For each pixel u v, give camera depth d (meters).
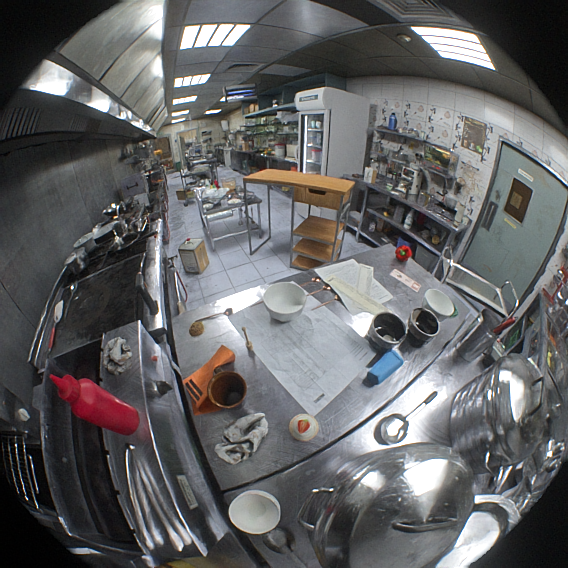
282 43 0.959
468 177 1.345
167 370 0.561
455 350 0.544
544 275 0.766
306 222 2.163
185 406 1.233
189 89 2.259
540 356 0.398
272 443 0.402
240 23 0.526
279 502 0.291
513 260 1.173
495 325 0.439
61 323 0.655
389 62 0.972
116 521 0.132
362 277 0.825
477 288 1.099
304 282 0.806
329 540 0.135
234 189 2.544
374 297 0.741
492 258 1.448
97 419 0.202
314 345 0.602
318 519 0.191
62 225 0.976
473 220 1.516
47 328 0.602
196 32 0.534
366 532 0.128
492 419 0.217
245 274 2.269
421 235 1.908
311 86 2.600
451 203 1.461
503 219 1.158
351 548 0.109
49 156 0.607
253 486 0.321
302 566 0.140
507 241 1.192
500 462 0.136
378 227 2.646
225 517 0.276
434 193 1.871
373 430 0.407
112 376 0.372
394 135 1.948
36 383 0.432
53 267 0.841
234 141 7.367
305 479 0.333
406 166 2.056
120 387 0.356
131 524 0.124
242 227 3.110
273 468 0.356
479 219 1.428
